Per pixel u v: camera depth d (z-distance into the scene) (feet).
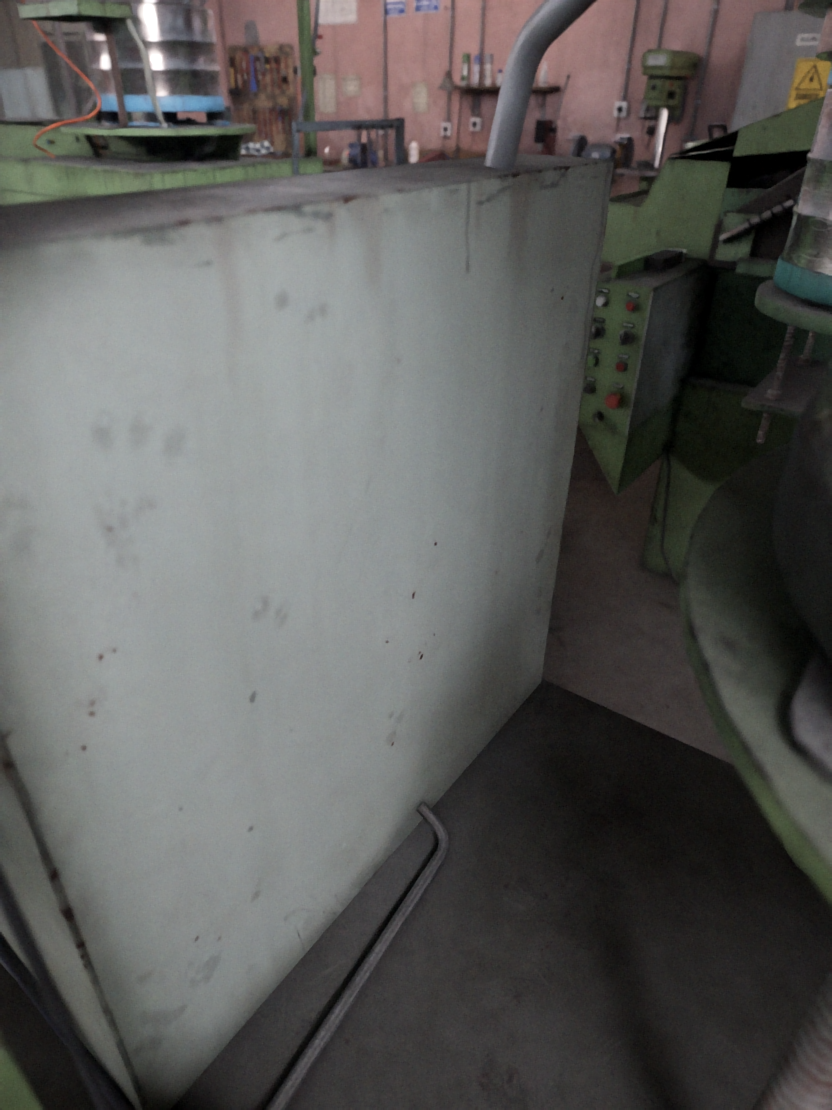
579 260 2.086
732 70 15.314
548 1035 1.932
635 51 16.198
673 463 7.372
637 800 2.578
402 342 1.536
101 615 1.137
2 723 1.057
